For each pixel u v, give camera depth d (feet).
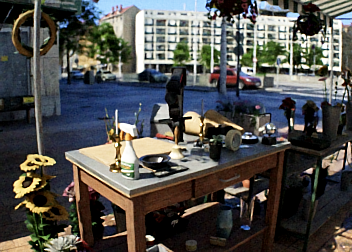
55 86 28.898
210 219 6.996
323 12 13.085
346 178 9.533
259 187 8.926
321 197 9.280
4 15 12.073
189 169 4.575
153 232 6.060
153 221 6.455
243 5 6.978
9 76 26.276
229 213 5.991
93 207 6.469
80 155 5.213
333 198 9.143
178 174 4.351
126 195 3.850
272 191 6.460
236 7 6.966
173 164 4.811
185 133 7.053
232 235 6.239
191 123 6.765
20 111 26.871
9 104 23.261
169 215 6.125
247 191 8.637
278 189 6.457
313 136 7.648
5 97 24.531
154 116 13.896
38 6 5.252
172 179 4.214
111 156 4.982
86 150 5.319
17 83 26.932
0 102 22.726
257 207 9.321
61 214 4.873
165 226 6.203
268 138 6.088
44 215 4.669
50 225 4.852
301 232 7.187
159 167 4.551
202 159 5.093
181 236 6.213
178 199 4.559
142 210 4.075
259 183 9.255
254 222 6.787
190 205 8.549
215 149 5.051
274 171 6.371
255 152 5.537
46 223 4.768
